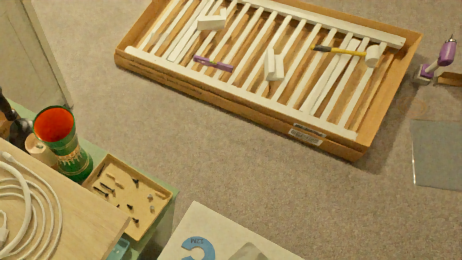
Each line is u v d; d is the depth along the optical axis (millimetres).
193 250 829
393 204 1476
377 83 1673
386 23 1832
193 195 1652
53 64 1650
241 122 1758
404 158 1543
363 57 1751
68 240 386
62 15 2307
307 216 1520
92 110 1956
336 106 1676
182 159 1736
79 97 2009
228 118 1780
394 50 1724
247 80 1743
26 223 396
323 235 1478
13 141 1029
